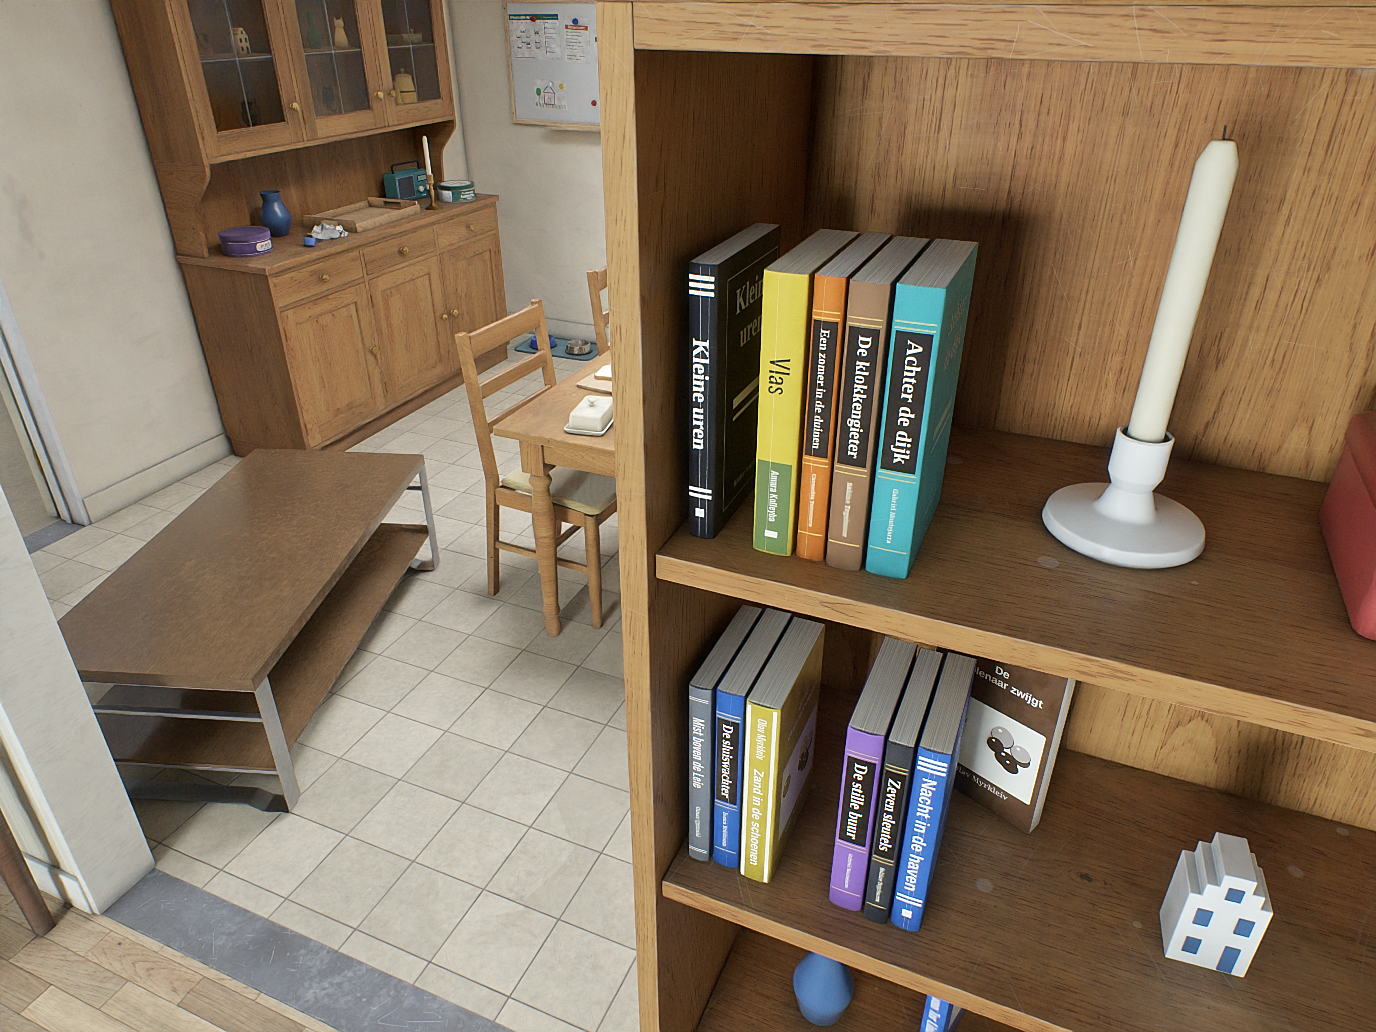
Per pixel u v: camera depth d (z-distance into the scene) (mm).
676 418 580
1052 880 739
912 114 676
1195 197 506
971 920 707
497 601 3212
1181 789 823
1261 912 635
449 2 4951
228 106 3843
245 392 3985
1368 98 570
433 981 1984
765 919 708
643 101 460
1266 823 790
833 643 920
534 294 5569
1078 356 706
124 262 3586
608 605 3193
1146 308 672
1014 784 771
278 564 2590
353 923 2107
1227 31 349
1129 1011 645
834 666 933
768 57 603
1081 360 706
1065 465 700
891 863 672
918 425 514
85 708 1987
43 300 3336
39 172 3240
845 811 669
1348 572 540
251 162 3991
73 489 3576
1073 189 656
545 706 2746
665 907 765
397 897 2167
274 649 2258
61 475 3560
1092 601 544
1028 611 535
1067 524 597
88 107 3349
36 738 1899
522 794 2444
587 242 5269
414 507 3792
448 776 2499
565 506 2916
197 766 2317
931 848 654
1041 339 711
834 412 534
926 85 664
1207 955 667
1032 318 706
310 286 3836
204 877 2215
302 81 3838
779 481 563
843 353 523
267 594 2462
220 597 2450
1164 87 609
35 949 2050
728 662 695
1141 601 544
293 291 3759
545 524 2811
